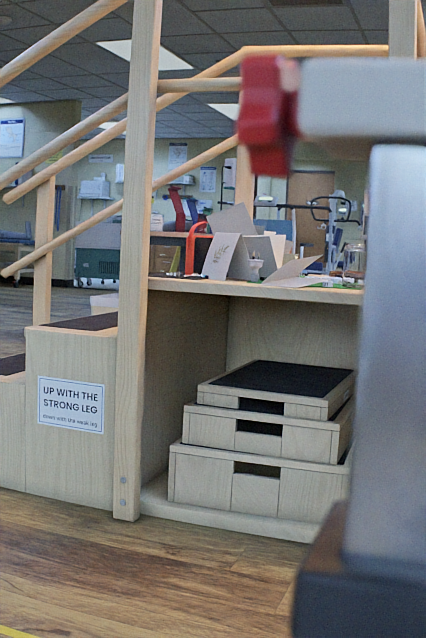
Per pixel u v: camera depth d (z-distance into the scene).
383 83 0.196
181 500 1.811
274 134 0.219
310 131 0.205
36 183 2.741
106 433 1.806
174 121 10.611
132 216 1.686
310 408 1.723
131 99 1.662
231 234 1.815
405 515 0.210
